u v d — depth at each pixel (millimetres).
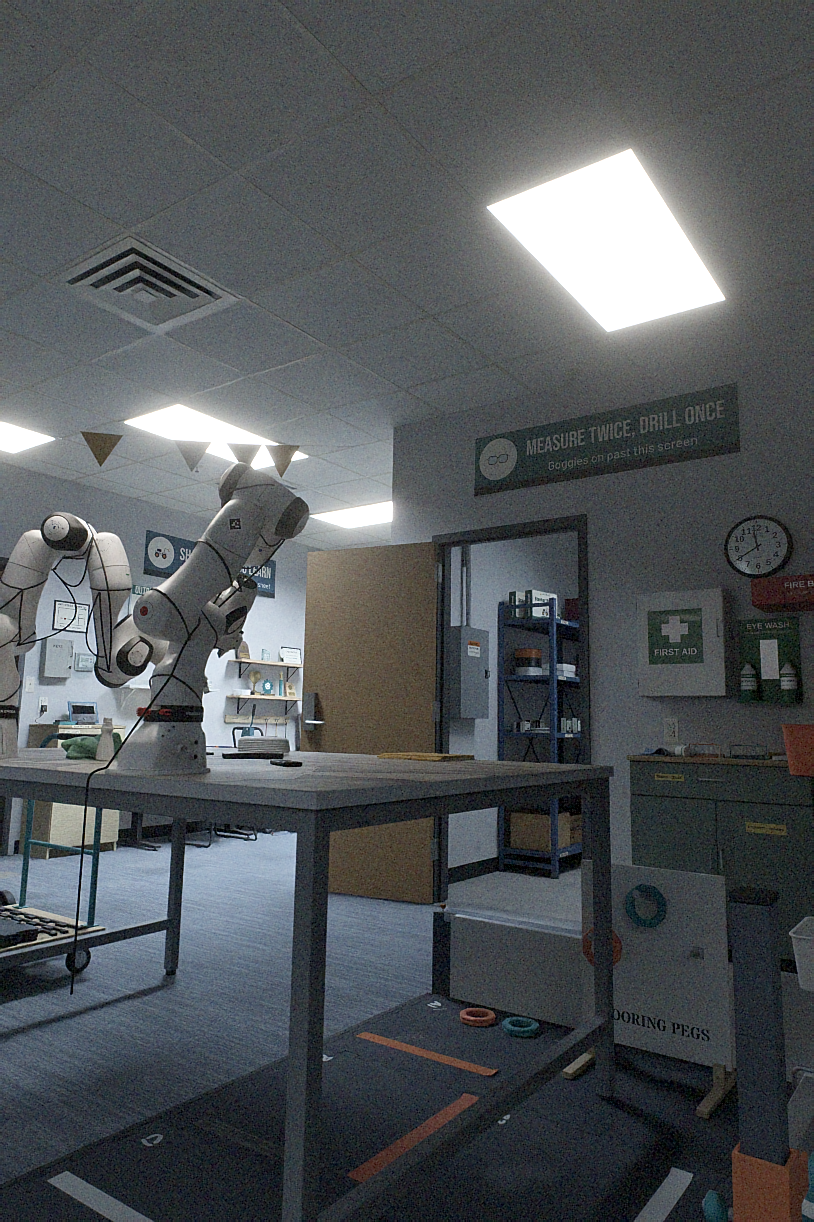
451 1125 1618
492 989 2922
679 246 3224
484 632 5579
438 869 4665
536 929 2865
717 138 2640
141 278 3542
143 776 1587
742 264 3353
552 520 4495
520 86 2441
